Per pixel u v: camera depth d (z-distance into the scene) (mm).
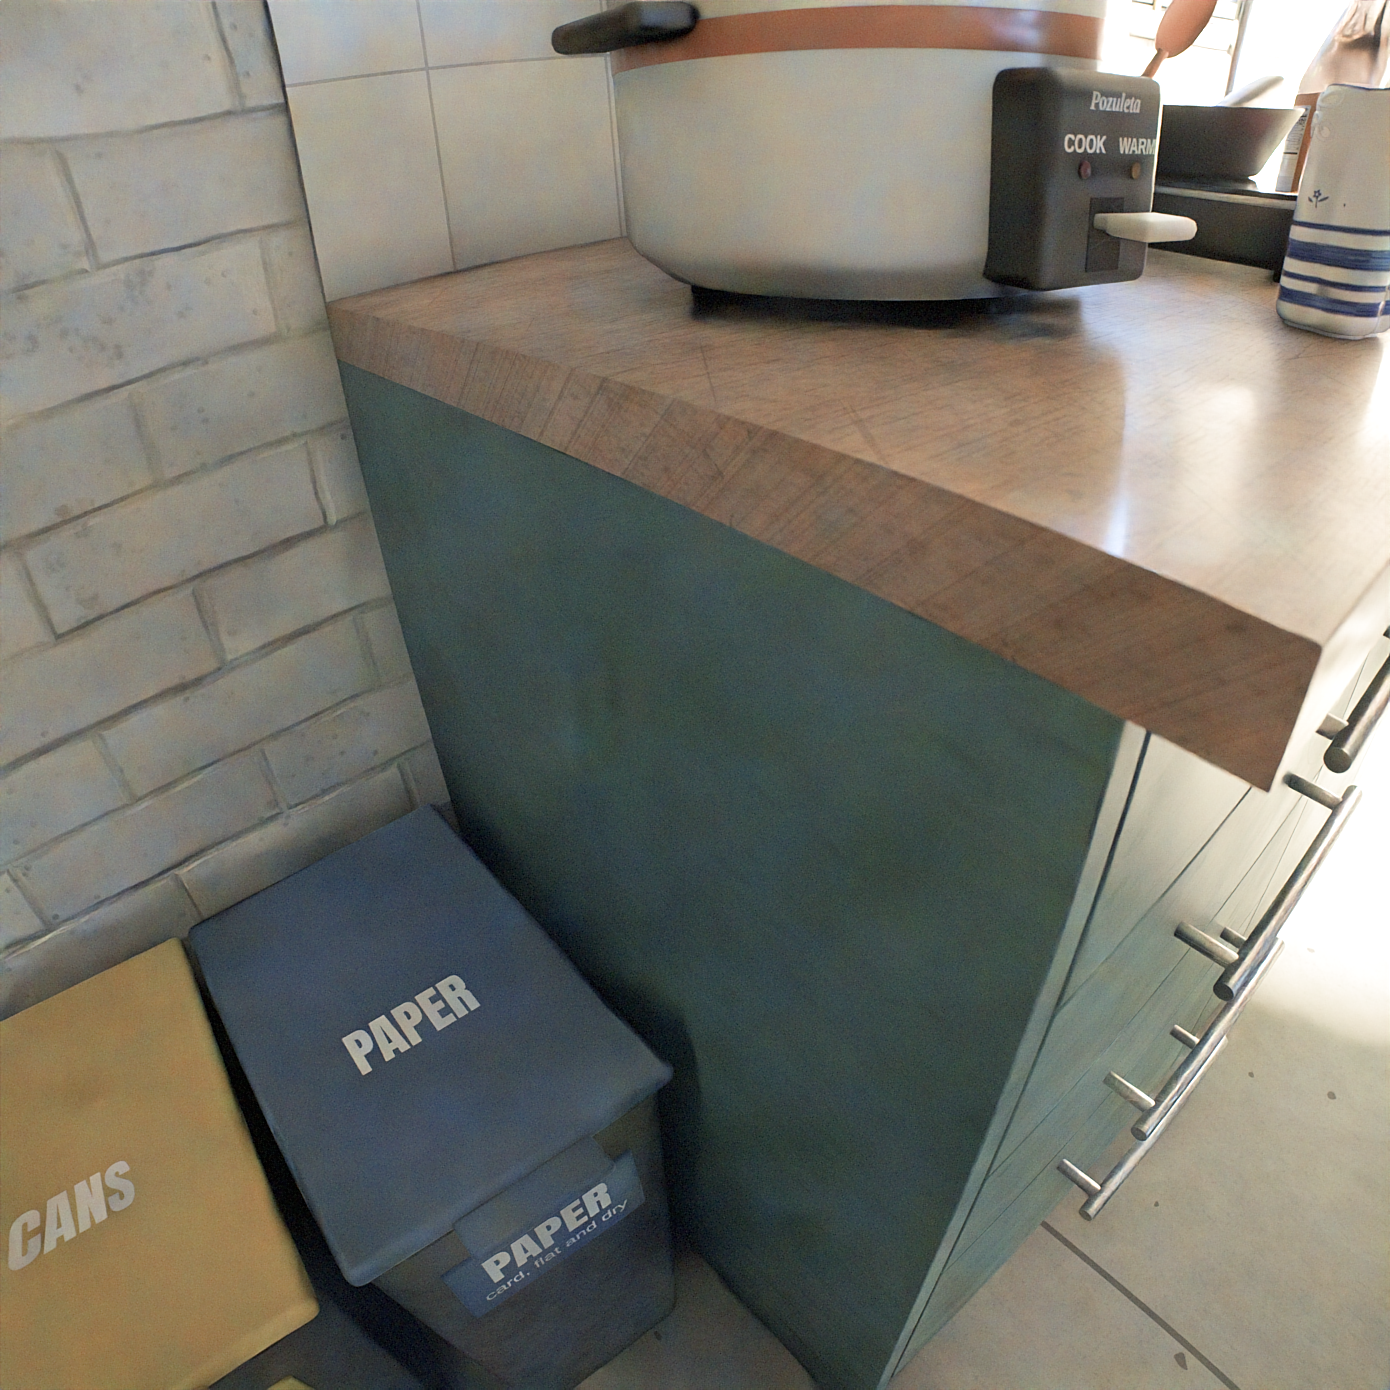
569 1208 527
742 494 291
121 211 457
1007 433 255
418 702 764
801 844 351
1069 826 233
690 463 306
